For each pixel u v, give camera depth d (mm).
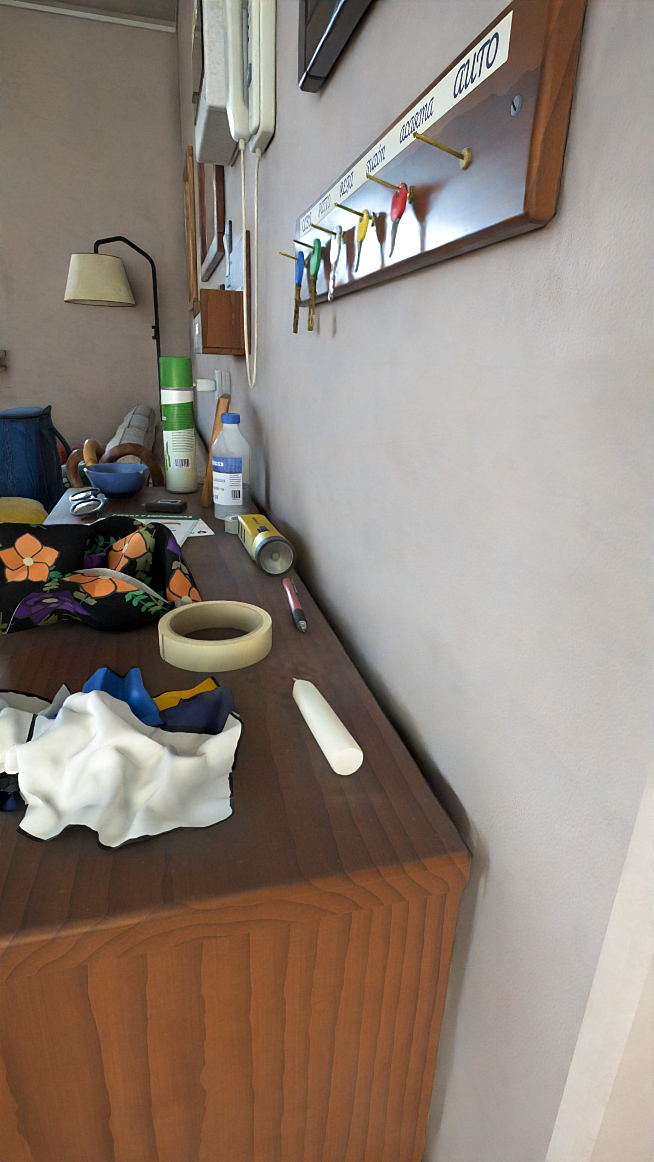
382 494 458
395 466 429
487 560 310
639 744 214
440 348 349
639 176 200
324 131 556
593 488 230
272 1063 341
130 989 295
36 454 2091
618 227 210
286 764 376
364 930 322
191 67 2134
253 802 342
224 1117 346
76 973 283
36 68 2856
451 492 346
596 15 214
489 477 304
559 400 247
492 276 291
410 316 388
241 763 375
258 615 535
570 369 239
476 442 315
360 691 463
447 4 319
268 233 860
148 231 3195
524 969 297
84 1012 292
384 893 305
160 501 973
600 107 215
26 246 3084
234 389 1385
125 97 2977
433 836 323
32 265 3118
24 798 335
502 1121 328
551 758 266
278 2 714
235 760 372
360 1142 390
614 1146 276
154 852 305
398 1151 405
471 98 270
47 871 292
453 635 353
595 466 228
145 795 333
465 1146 377
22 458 2063
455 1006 380
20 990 278
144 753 352
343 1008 340
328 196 497
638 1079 260
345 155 500
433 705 387
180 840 314
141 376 3428
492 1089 337
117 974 289
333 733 374
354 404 514
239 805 340
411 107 332
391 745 398
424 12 345
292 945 312
